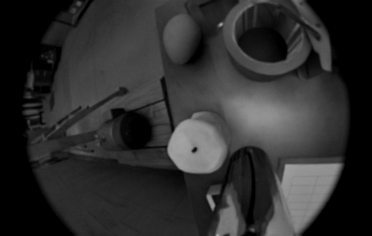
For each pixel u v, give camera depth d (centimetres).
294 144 14.3
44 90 374.4
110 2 125.1
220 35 17.3
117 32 119.2
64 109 254.4
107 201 63.9
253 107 16.7
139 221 47.5
